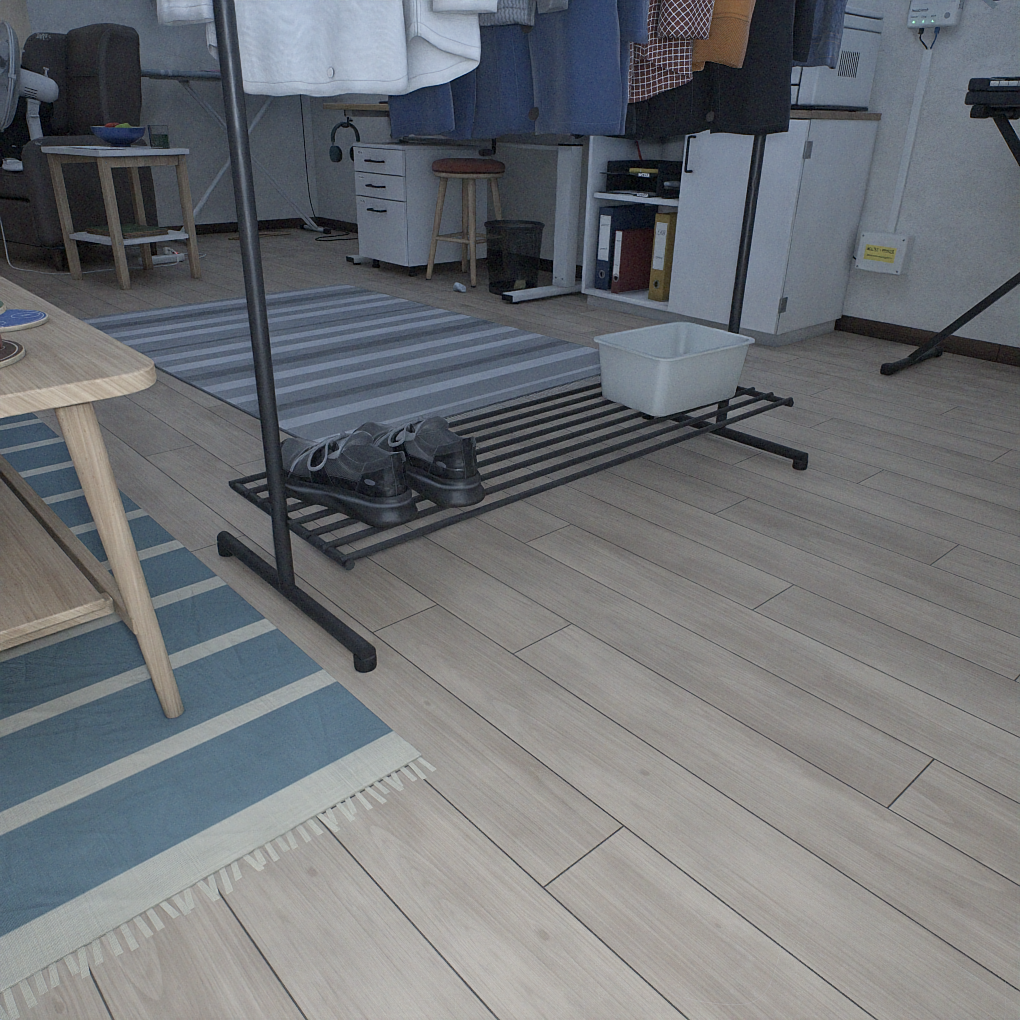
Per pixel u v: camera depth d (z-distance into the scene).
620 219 3.308
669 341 1.910
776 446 1.906
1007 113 2.369
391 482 1.212
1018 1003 0.747
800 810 0.951
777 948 0.792
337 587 1.375
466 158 3.799
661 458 1.925
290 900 0.829
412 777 0.984
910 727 1.085
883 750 1.045
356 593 1.359
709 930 0.808
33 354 0.904
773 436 2.074
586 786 0.978
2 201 3.924
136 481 1.746
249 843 0.885
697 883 0.857
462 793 0.964
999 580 1.441
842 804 0.961
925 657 1.228
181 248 4.633
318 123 5.346
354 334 2.907
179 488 1.718
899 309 2.961
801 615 1.326
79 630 1.238
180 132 4.893
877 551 1.529
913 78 2.725
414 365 2.567
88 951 0.774
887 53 2.762
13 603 0.999
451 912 0.820
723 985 0.757
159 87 4.740
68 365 0.869
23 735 1.030
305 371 2.484
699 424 2.047
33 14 4.243
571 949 0.786
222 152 5.090
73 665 1.161
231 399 2.231
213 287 3.647
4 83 3.695
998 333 2.745
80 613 0.999
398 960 0.773
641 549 1.517
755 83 1.433
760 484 1.799
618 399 1.773
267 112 5.190
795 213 2.672
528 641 1.245
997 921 0.824
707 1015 0.731
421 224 3.884
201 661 1.175
